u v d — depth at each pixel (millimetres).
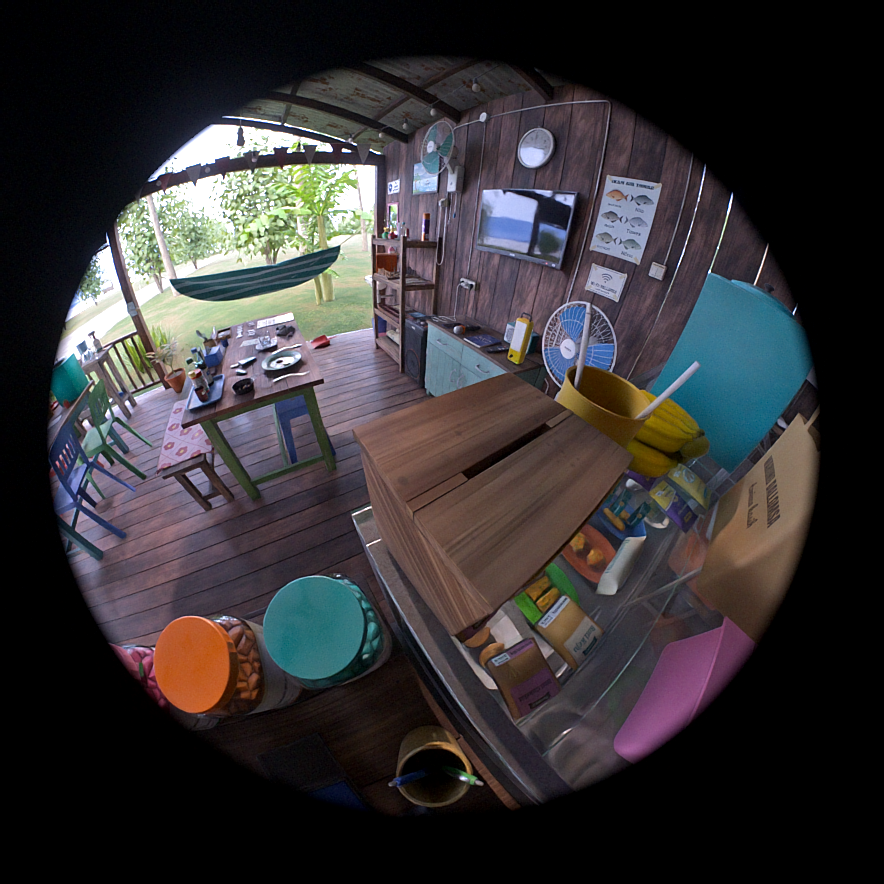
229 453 1169
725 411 319
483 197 1337
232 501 1420
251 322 1771
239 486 1507
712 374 322
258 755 163
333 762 183
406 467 139
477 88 683
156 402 2098
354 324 3695
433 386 2200
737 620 147
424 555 135
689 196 541
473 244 1678
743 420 293
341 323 3720
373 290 2568
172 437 1184
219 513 1340
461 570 101
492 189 1255
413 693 273
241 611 970
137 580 899
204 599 961
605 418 211
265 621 187
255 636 209
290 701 219
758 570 132
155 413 1965
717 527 241
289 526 1357
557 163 915
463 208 1591
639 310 974
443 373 1996
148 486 1368
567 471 144
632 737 92
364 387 2432
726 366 296
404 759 156
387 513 169
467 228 1653
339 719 234
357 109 1275
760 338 229
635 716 110
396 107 1175
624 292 999
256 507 1414
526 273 1430
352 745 208
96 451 1056
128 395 1911
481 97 929
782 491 140
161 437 1738
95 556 842
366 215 3622
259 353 1349
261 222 2917
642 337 1013
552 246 1147
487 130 1082
